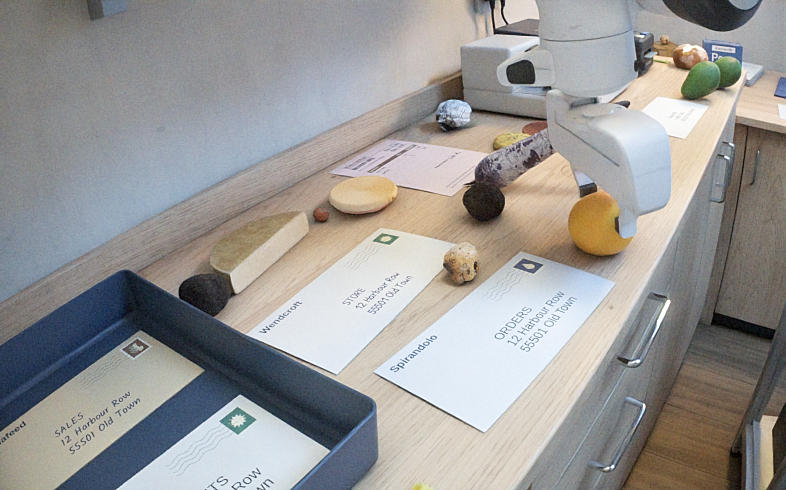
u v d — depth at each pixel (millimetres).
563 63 453
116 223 628
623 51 435
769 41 1701
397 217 679
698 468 1204
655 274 533
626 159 424
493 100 971
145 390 441
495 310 495
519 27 1054
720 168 1114
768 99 1413
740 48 1418
